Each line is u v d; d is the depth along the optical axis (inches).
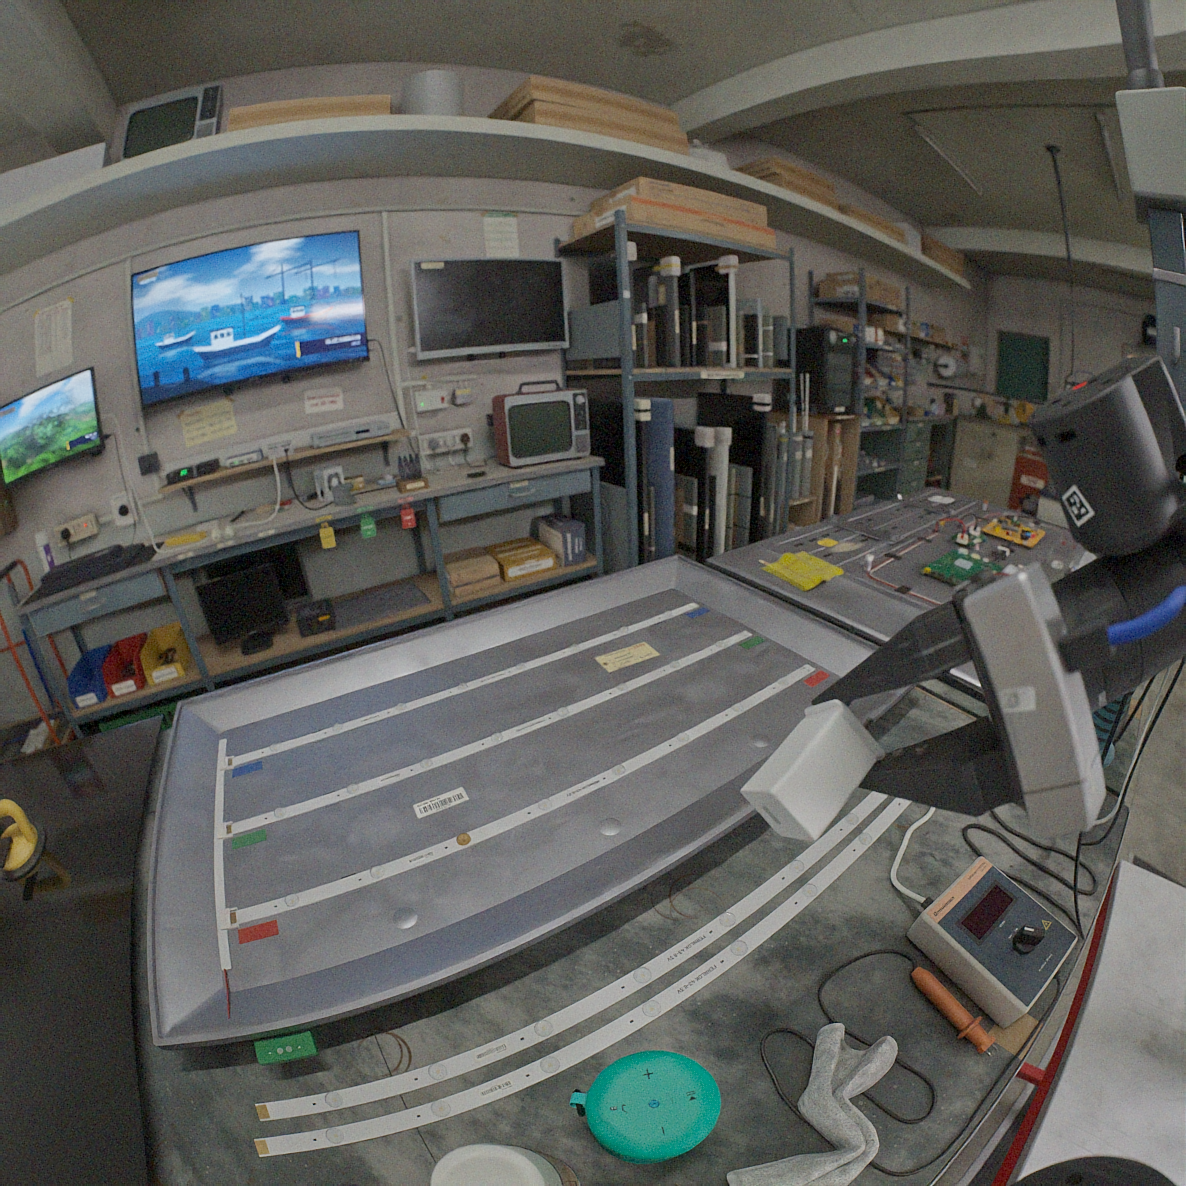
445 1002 12.87
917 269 134.31
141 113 30.08
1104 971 8.50
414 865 17.27
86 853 14.21
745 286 114.32
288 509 72.55
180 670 63.92
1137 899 10.34
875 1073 8.17
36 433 45.21
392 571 94.04
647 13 48.28
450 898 16.02
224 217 55.82
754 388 127.05
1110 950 9.14
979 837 16.25
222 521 70.97
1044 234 106.41
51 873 12.26
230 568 72.95
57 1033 5.81
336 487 70.16
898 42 38.65
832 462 127.20
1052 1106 5.06
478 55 59.92
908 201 125.71
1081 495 5.32
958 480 168.25
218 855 16.52
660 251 92.42
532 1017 12.51
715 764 21.81
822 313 132.09
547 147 64.63
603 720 25.24
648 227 72.83
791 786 8.52
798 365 119.58
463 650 31.70
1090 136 39.09
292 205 61.23
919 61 38.43
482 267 77.15
